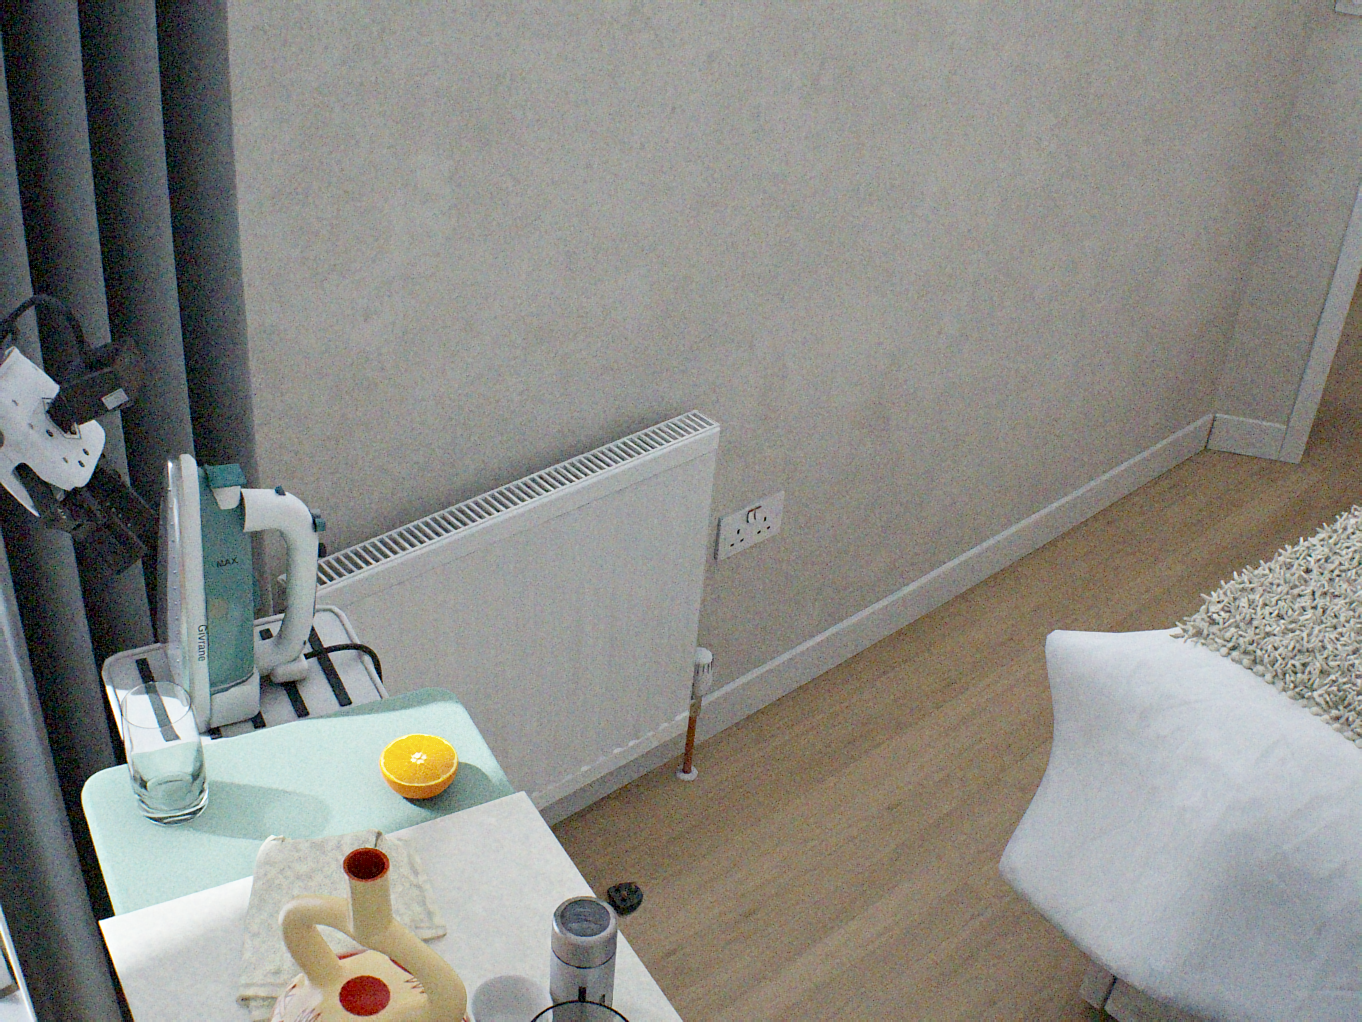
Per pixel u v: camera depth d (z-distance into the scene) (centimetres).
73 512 105.5
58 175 132.9
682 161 207.4
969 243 264.7
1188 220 319.1
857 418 266.0
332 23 160.4
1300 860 180.4
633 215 205.9
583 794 260.1
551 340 206.5
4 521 155.5
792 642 286.4
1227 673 197.1
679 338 224.2
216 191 144.4
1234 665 198.0
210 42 135.7
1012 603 320.3
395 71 169.1
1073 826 214.8
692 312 223.5
